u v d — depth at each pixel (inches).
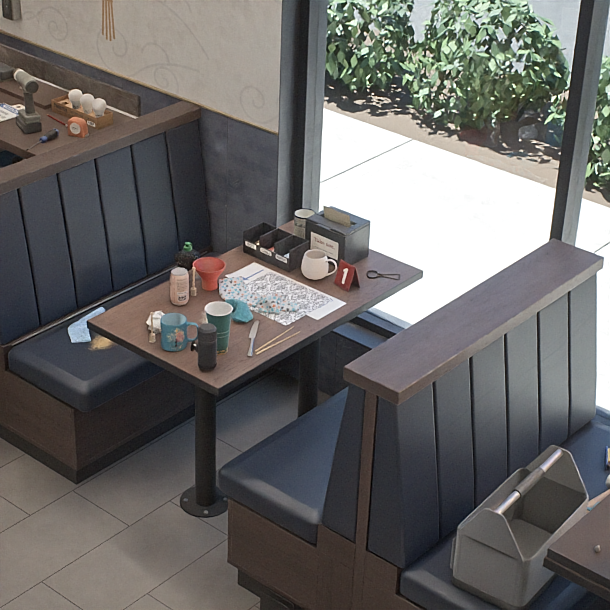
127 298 221.75
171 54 229.10
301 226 213.80
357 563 172.50
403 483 163.01
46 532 200.15
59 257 212.54
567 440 192.22
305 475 183.34
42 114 239.08
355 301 199.13
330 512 172.47
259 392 232.80
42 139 228.11
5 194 202.53
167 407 218.19
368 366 161.46
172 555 196.68
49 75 250.25
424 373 160.54
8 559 194.90
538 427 184.65
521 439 181.67
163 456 216.66
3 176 202.48
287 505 178.17
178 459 216.11
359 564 172.32
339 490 169.89
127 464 214.61
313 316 195.15
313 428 192.58
